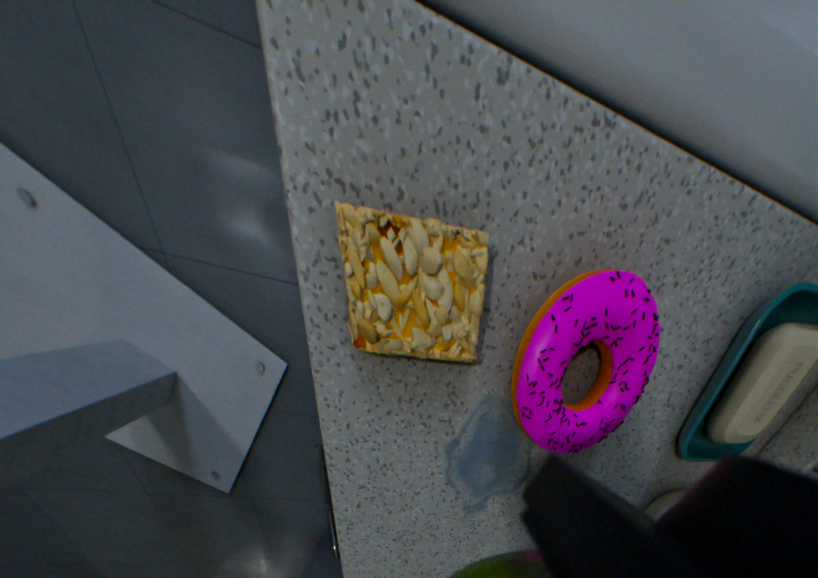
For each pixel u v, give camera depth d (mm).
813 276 211
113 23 466
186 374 760
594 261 177
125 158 545
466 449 240
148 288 649
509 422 233
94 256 604
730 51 137
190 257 641
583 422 213
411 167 138
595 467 283
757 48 138
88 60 480
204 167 570
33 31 457
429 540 298
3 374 448
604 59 130
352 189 139
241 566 1213
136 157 547
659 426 268
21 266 592
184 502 988
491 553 332
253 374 791
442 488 260
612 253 177
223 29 488
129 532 1014
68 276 613
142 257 618
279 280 694
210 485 958
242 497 1021
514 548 335
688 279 195
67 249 591
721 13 129
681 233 178
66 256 596
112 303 651
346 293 162
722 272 197
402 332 169
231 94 527
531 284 178
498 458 252
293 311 735
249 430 878
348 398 196
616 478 299
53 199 550
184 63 499
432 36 118
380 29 114
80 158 535
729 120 151
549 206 157
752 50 138
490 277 171
